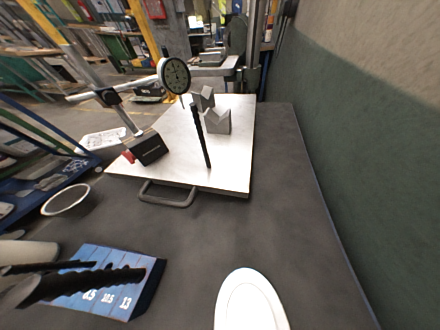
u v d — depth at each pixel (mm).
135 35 3659
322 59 358
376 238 177
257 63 725
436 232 135
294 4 734
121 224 252
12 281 195
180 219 247
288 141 371
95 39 5563
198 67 717
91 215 270
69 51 159
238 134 316
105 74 4558
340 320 165
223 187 220
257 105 533
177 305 178
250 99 443
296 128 408
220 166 252
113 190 305
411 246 149
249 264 196
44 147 1453
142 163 258
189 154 282
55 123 2378
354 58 248
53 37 2473
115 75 4440
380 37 210
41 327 187
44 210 249
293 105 543
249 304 150
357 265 201
